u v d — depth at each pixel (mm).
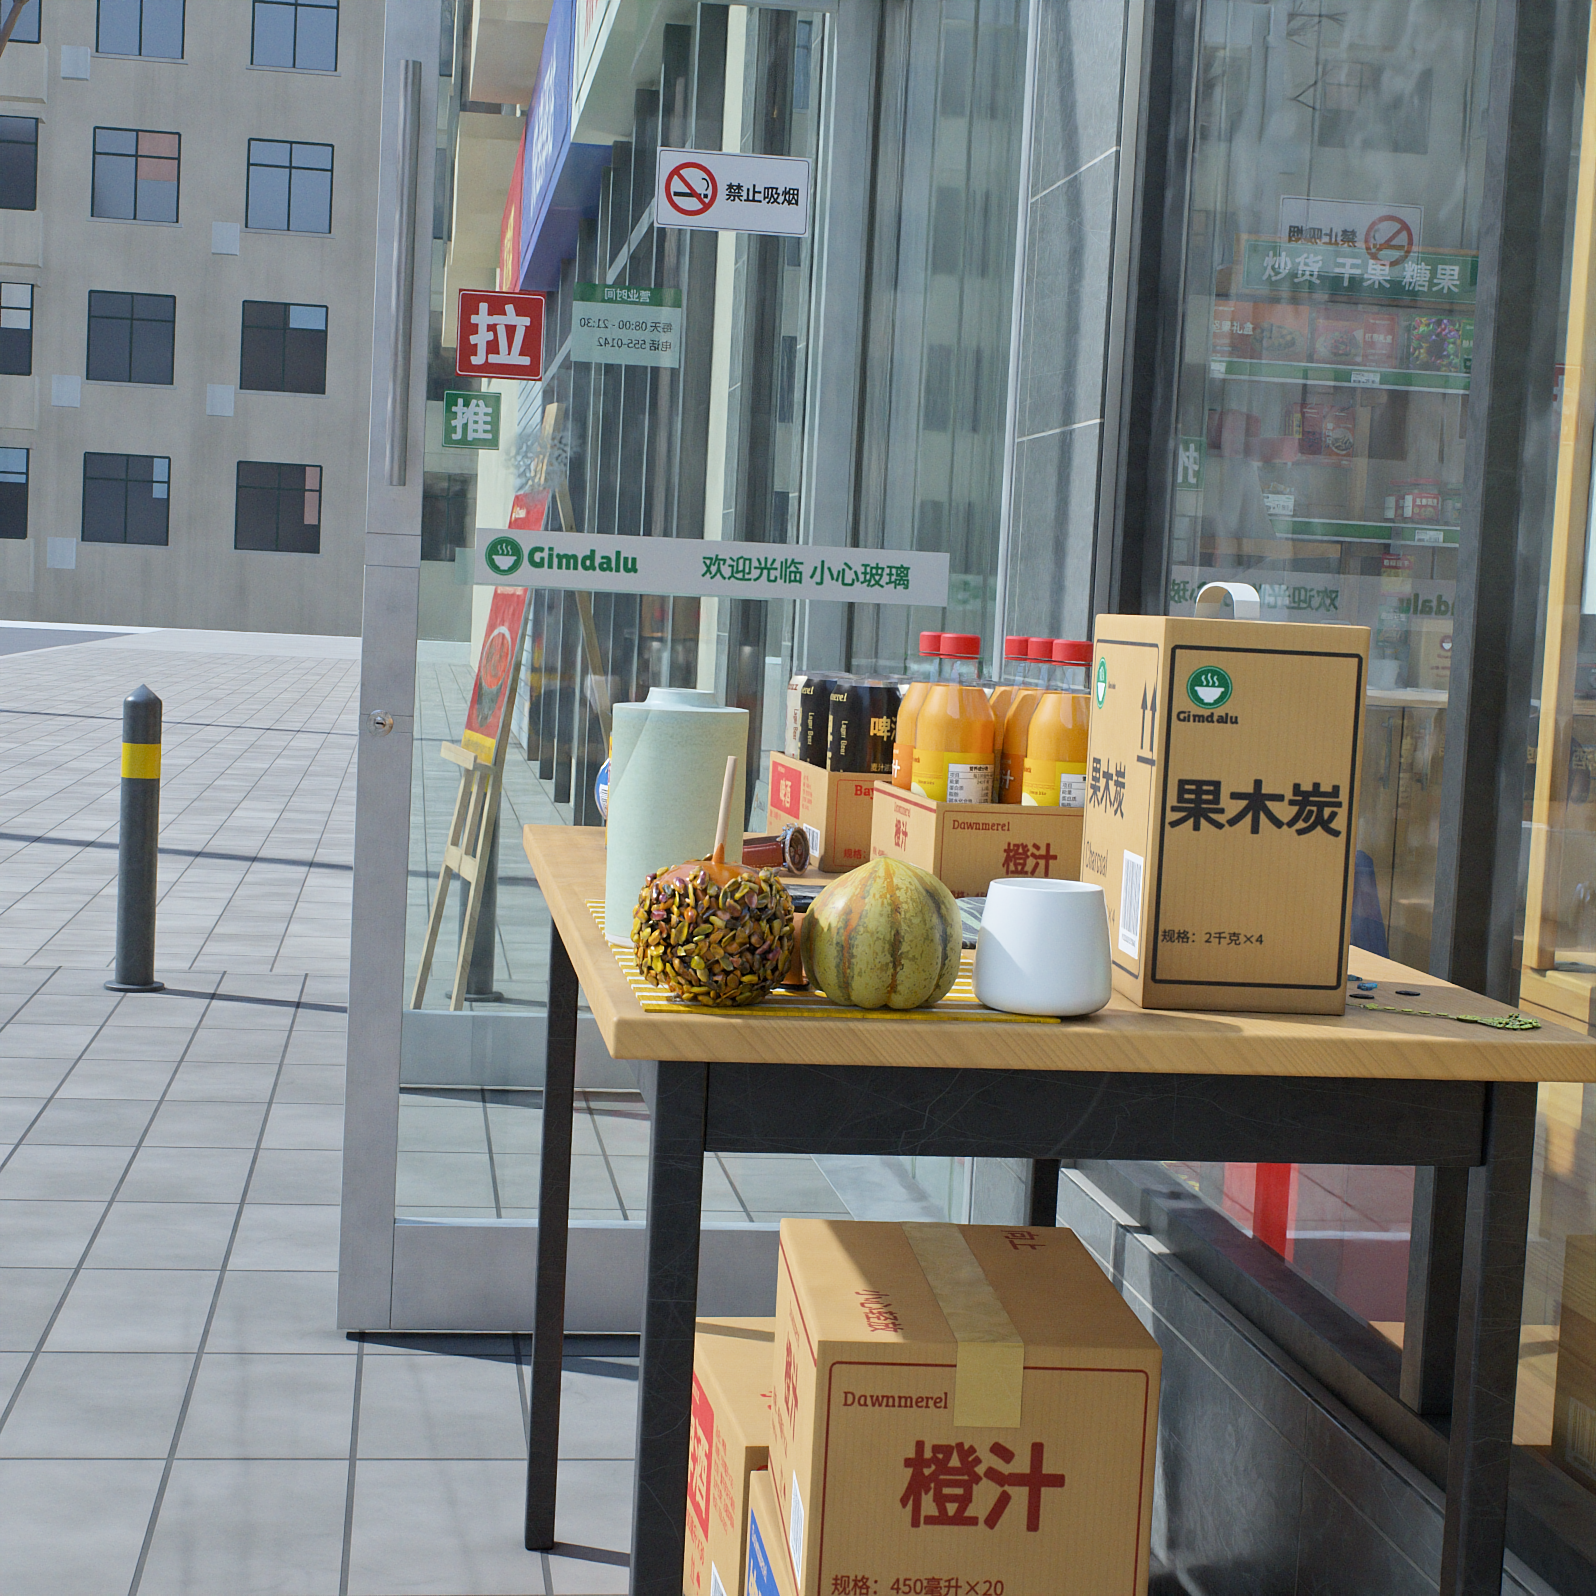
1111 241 2872
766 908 1481
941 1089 1519
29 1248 3707
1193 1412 2412
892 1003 1500
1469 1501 1580
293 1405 3061
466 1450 2932
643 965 1490
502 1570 2578
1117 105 2861
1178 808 1570
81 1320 3364
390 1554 2605
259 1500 2739
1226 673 1566
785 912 1501
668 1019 1455
